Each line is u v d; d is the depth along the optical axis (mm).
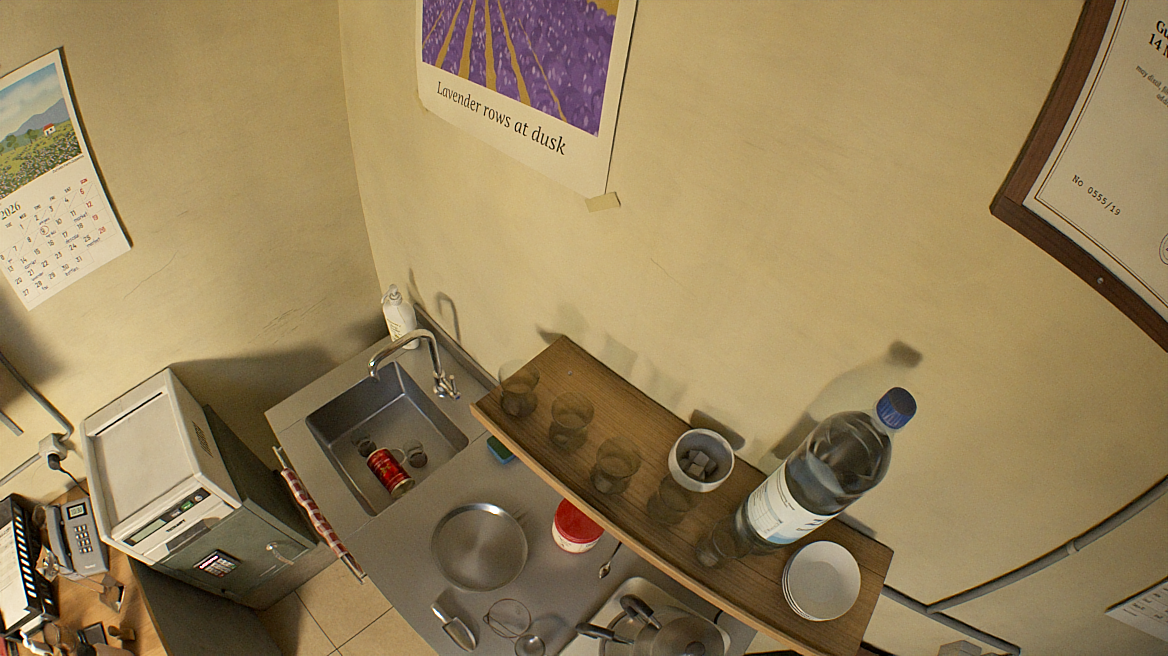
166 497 519
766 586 419
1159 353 171
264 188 858
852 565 416
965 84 246
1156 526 159
